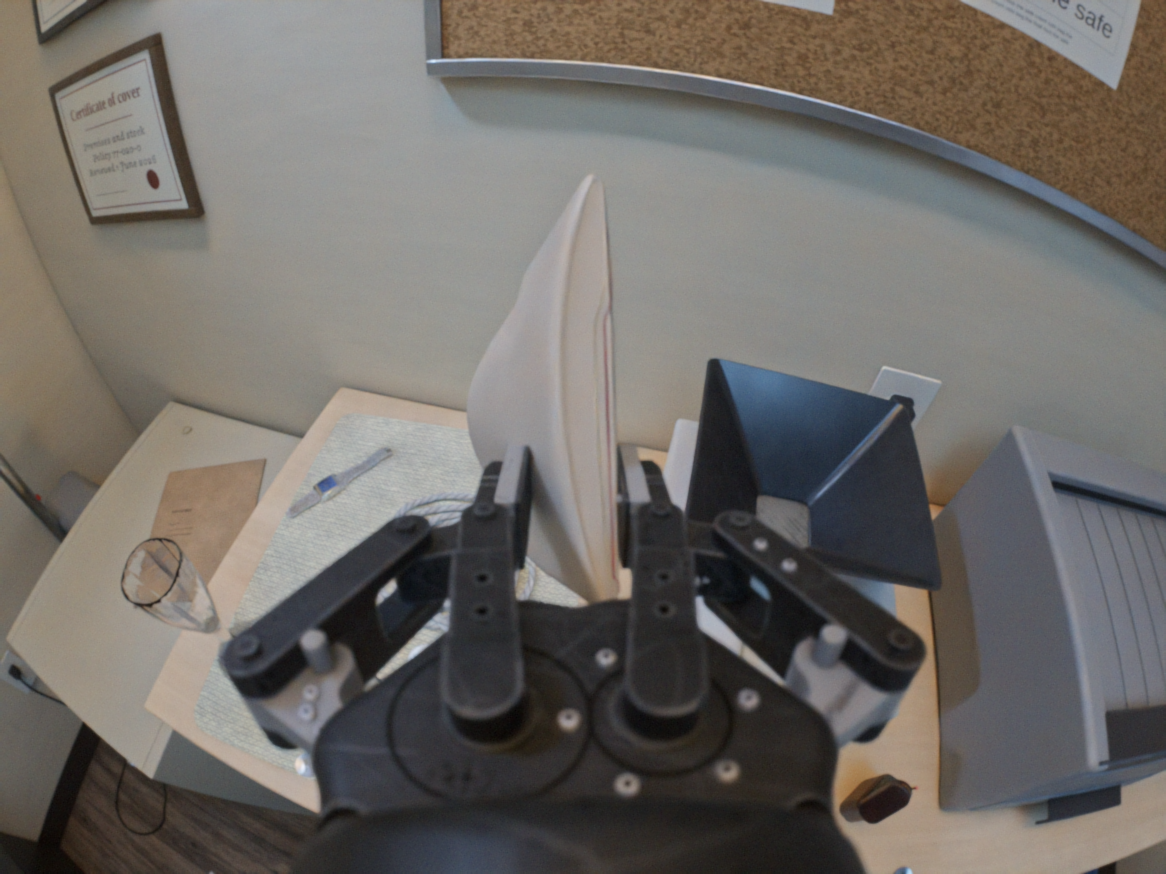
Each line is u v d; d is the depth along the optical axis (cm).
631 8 31.8
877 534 36.2
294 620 8.6
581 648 8.5
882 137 35.0
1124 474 38.9
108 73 38.4
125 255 63.4
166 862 73.8
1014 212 34.9
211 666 43.1
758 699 7.4
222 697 40.8
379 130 44.2
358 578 9.9
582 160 43.4
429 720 7.0
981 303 42.2
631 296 52.8
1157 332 35.3
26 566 74.0
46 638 51.2
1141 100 21.1
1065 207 31.2
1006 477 42.7
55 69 37.8
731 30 31.5
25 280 66.6
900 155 35.5
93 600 58.1
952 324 44.9
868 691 7.9
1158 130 21.9
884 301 45.7
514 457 15.3
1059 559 32.2
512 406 17.1
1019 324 42.2
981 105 29.0
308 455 64.0
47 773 68.1
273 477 79.0
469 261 53.8
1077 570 31.2
